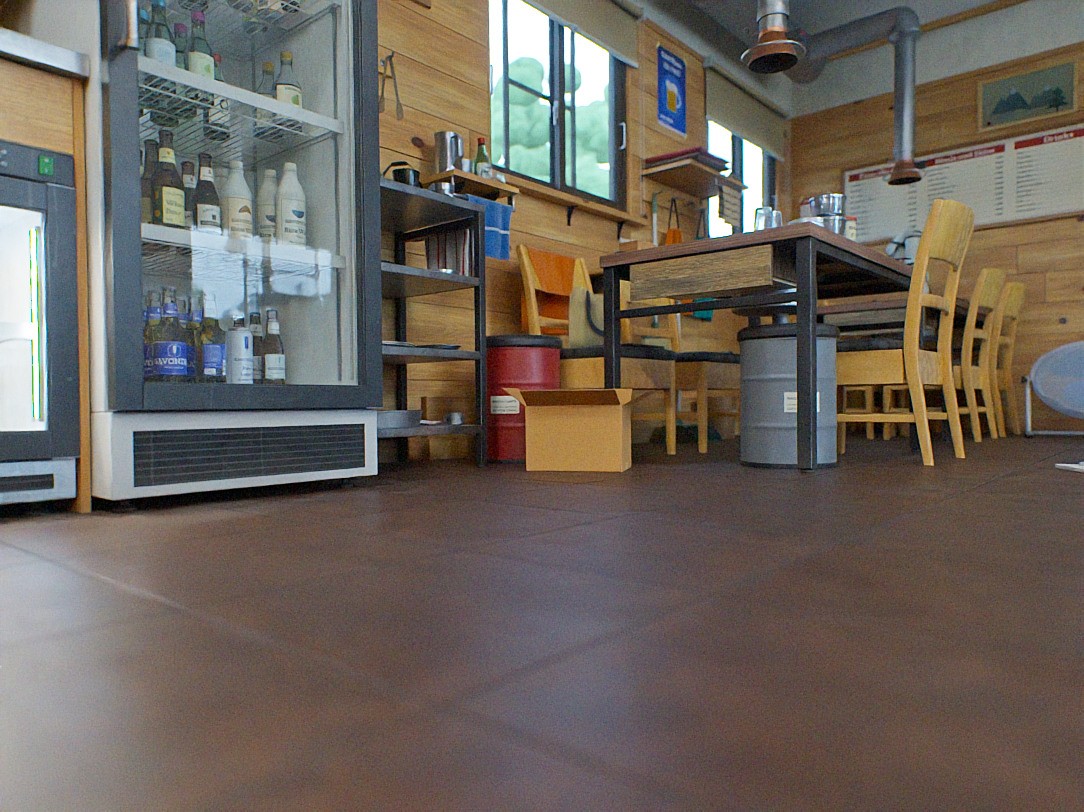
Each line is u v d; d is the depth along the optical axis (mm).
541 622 728
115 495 1472
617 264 2596
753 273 2281
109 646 671
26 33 1743
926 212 4890
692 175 3993
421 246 2855
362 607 789
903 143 4353
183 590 871
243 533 1252
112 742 480
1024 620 725
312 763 448
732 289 2337
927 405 4916
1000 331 4646
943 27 4831
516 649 650
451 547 1111
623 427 2296
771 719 504
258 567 989
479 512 1464
